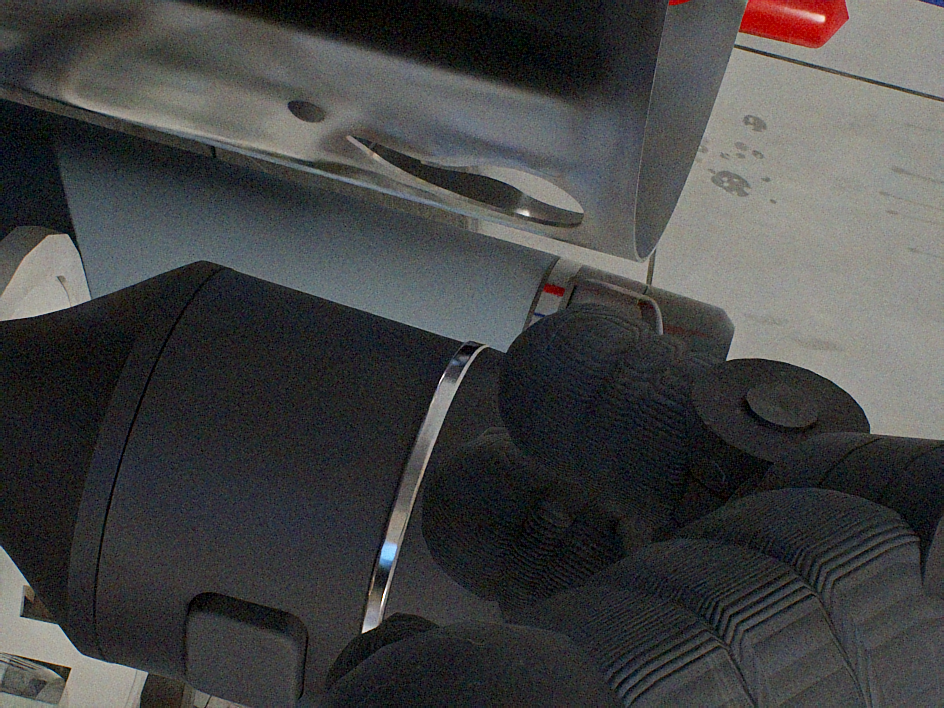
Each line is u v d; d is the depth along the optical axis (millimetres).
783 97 925
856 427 185
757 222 1010
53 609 292
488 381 286
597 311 195
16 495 289
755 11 690
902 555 136
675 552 139
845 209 980
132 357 282
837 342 1077
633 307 680
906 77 890
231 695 286
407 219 711
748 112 941
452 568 207
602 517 203
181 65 365
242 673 283
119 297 295
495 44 339
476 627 130
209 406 280
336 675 211
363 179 389
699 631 130
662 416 186
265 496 277
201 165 717
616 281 703
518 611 205
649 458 186
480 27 338
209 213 700
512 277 693
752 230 1017
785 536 137
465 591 274
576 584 201
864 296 1036
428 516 207
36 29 369
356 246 696
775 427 183
